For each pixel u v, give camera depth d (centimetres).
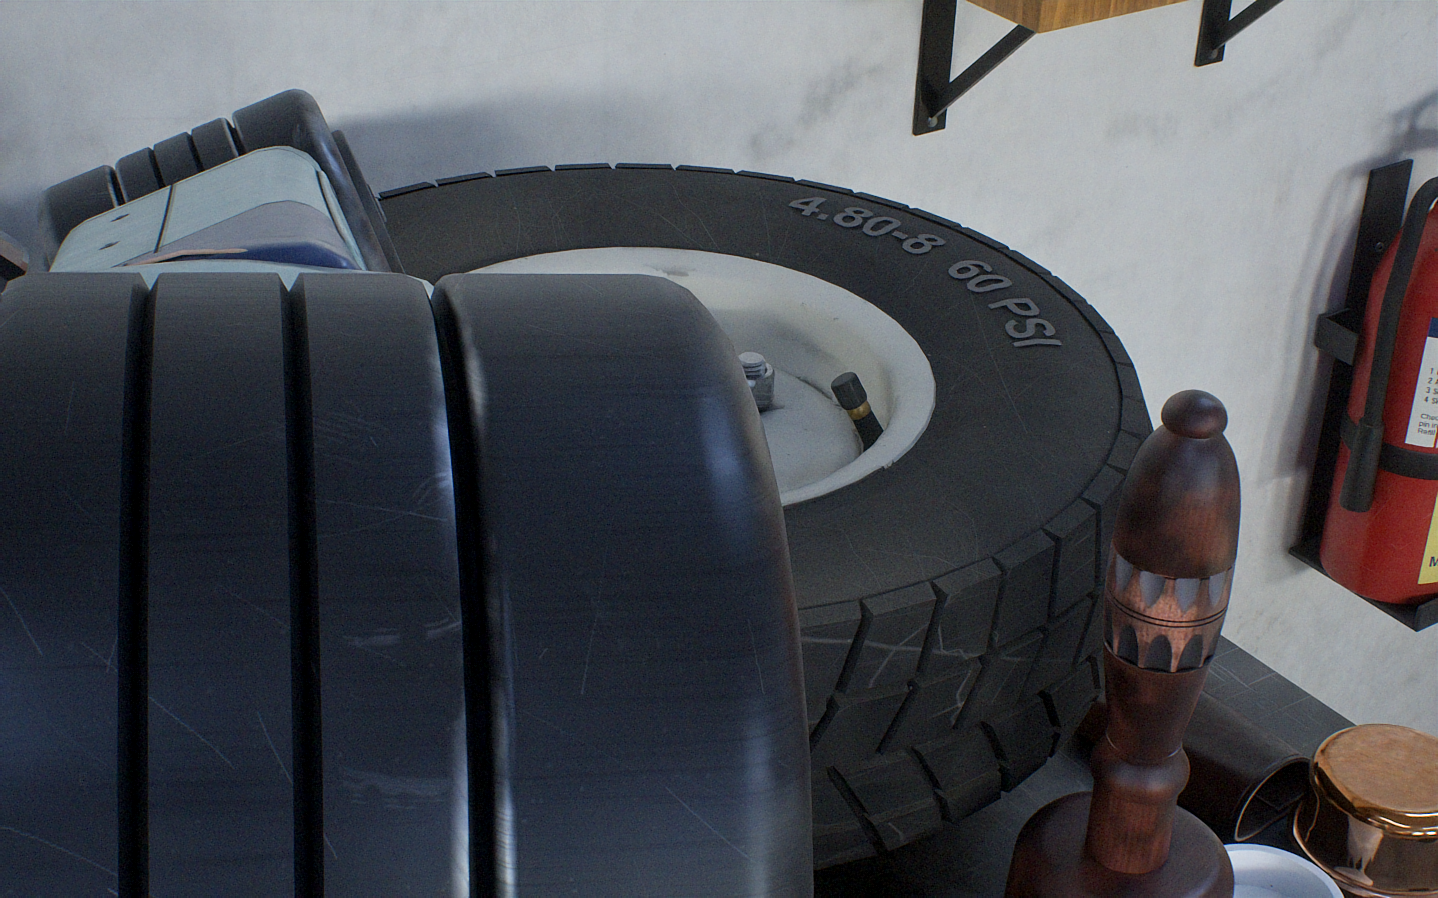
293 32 114.8
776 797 18.8
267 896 17.8
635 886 18.4
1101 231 156.5
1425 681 208.2
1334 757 95.7
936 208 146.4
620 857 18.4
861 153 140.6
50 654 17.8
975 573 80.3
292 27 114.6
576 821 18.3
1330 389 179.8
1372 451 171.5
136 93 111.3
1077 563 83.5
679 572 19.1
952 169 145.7
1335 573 180.0
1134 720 77.6
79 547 18.2
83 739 17.7
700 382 20.4
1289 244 169.3
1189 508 73.1
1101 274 158.4
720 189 106.3
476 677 18.9
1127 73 151.4
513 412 19.8
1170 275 162.8
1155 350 165.4
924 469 86.3
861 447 95.3
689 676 18.7
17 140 108.8
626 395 20.1
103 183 56.7
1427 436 170.8
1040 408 89.7
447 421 19.7
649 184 106.5
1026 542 82.1
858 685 78.0
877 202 108.1
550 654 18.6
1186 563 73.8
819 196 106.4
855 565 79.7
